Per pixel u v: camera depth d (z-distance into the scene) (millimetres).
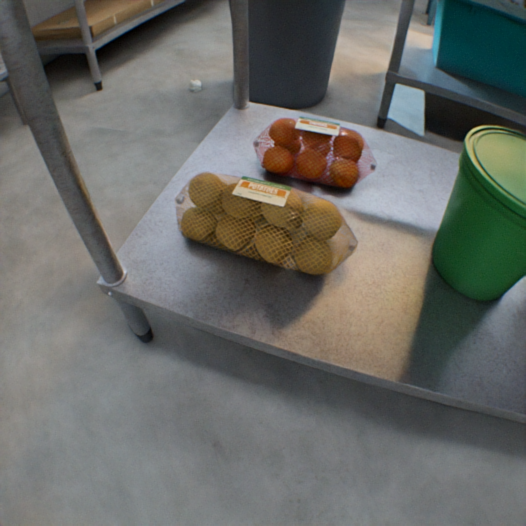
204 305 614
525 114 1100
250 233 653
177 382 783
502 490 620
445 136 1394
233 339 608
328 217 594
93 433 703
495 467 653
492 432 702
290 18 1109
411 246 697
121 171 1212
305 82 1350
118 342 836
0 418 699
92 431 705
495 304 618
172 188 786
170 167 1220
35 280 936
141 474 659
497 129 547
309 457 691
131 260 668
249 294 628
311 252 615
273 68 1291
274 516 619
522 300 622
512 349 561
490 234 498
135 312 725
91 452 677
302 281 645
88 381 773
